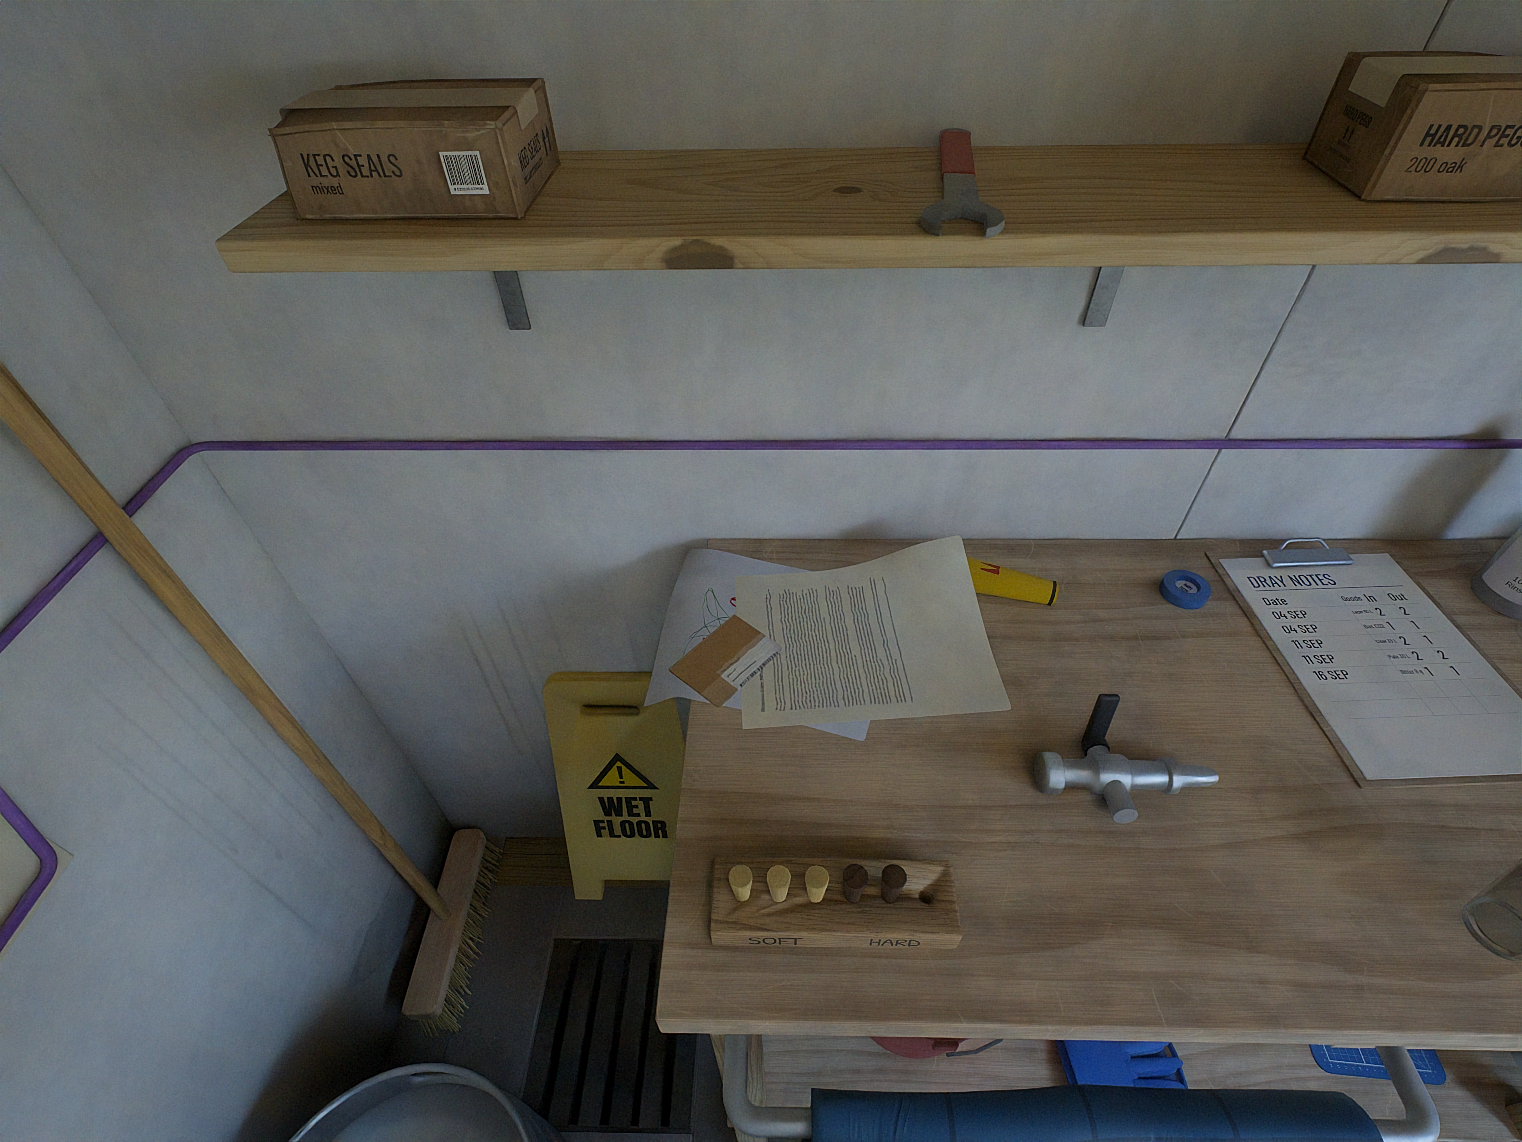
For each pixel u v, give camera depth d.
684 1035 1.319
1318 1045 1.103
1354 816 0.673
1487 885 0.628
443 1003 1.280
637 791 1.290
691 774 0.713
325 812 1.126
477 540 0.969
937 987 0.578
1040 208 0.507
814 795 0.695
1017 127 0.621
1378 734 0.728
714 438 0.849
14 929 0.630
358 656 1.149
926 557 0.859
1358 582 0.874
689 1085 1.266
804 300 0.731
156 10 0.575
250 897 0.968
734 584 0.892
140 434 0.801
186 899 0.864
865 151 0.603
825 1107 0.569
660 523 0.942
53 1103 0.707
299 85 0.609
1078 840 0.661
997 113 0.614
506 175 0.488
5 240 0.662
